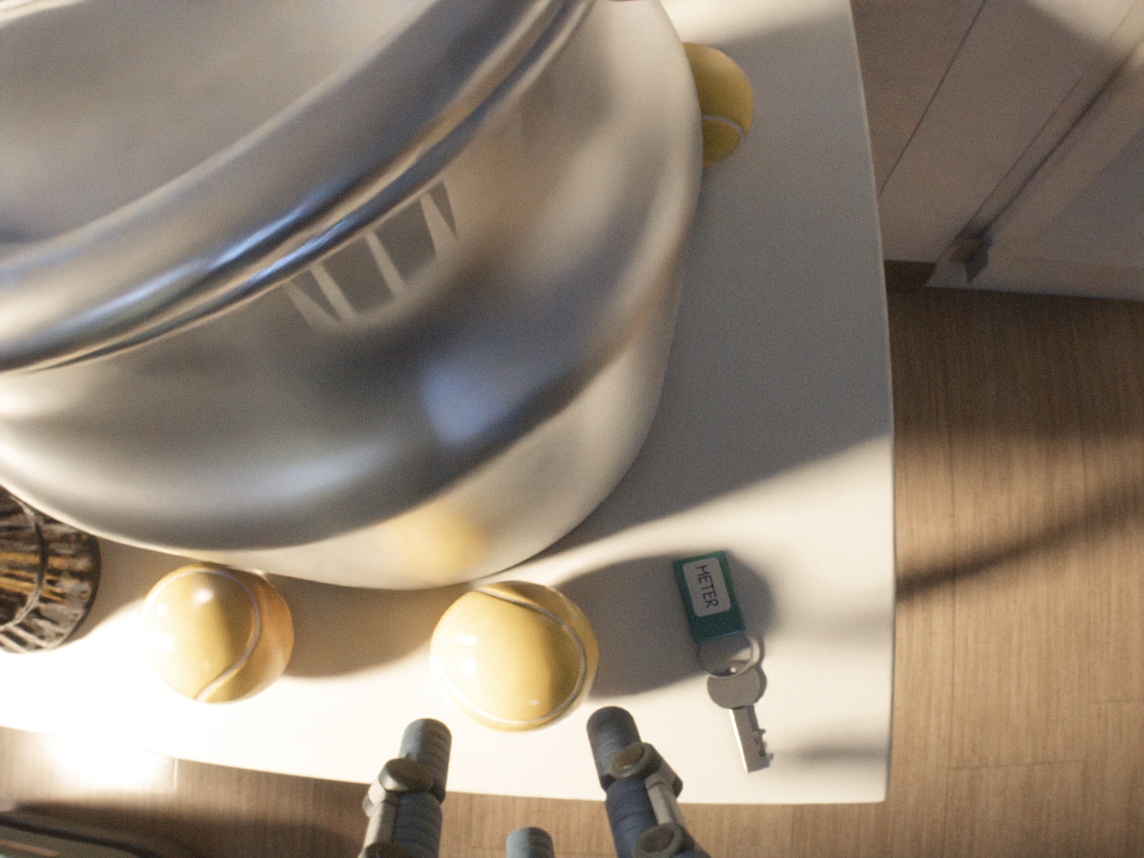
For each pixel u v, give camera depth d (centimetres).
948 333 115.3
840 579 36.9
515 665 30.8
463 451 18.9
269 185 10.5
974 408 112.4
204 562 34.7
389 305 15.8
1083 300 115.2
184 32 14.0
